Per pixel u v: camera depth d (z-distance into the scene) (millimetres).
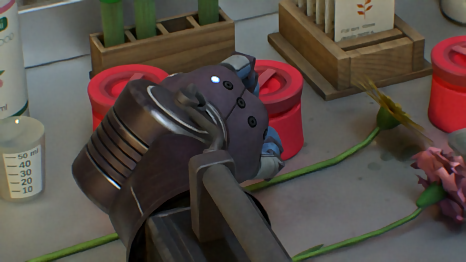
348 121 1193
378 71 1230
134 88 816
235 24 1353
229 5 1345
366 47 1224
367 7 1233
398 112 1118
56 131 1193
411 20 1350
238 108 946
